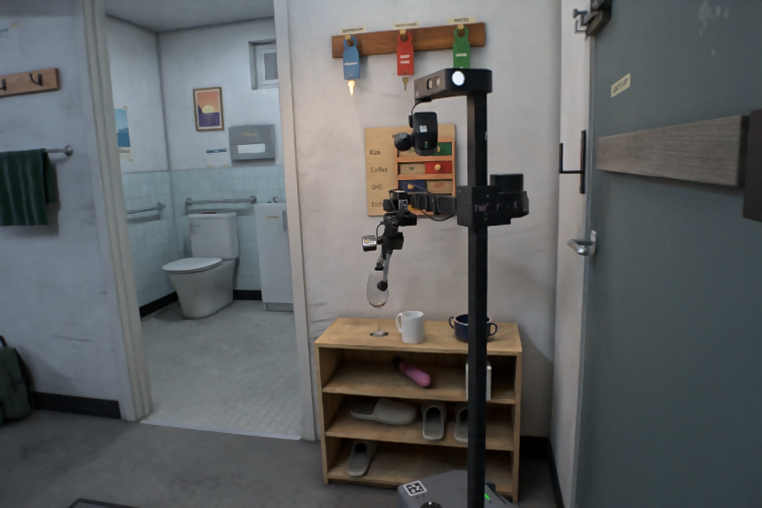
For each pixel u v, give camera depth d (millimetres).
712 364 545
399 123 1833
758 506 435
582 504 1264
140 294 4052
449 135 1795
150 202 4174
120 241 2255
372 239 1622
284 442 2161
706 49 554
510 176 1175
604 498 1032
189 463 2017
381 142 1854
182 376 2887
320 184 1944
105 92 2142
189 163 4378
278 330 3647
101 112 2137
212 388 2718
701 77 571
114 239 2229
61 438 2220
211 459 2044
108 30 3650
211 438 2207
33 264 2337
